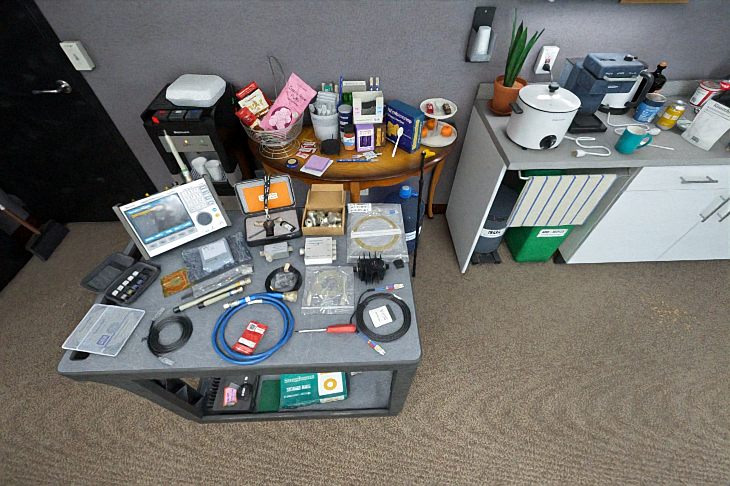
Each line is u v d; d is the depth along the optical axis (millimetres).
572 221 1648
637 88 1582
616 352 1757
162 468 1421
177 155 1064
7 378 1671
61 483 1387
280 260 1120
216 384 1424
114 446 1475
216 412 1380
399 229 1202
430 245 2252
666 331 1835
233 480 1393
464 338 1810
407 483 1386
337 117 1657
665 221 1749
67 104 1719
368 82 1691
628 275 2086
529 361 1725
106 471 1414
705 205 1664
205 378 1465
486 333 1829
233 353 895
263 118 1598
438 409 1574
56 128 1820
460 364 1715
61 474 1408
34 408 1579
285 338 916
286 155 1661
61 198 2209
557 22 1510
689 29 1552
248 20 1462
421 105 1677
